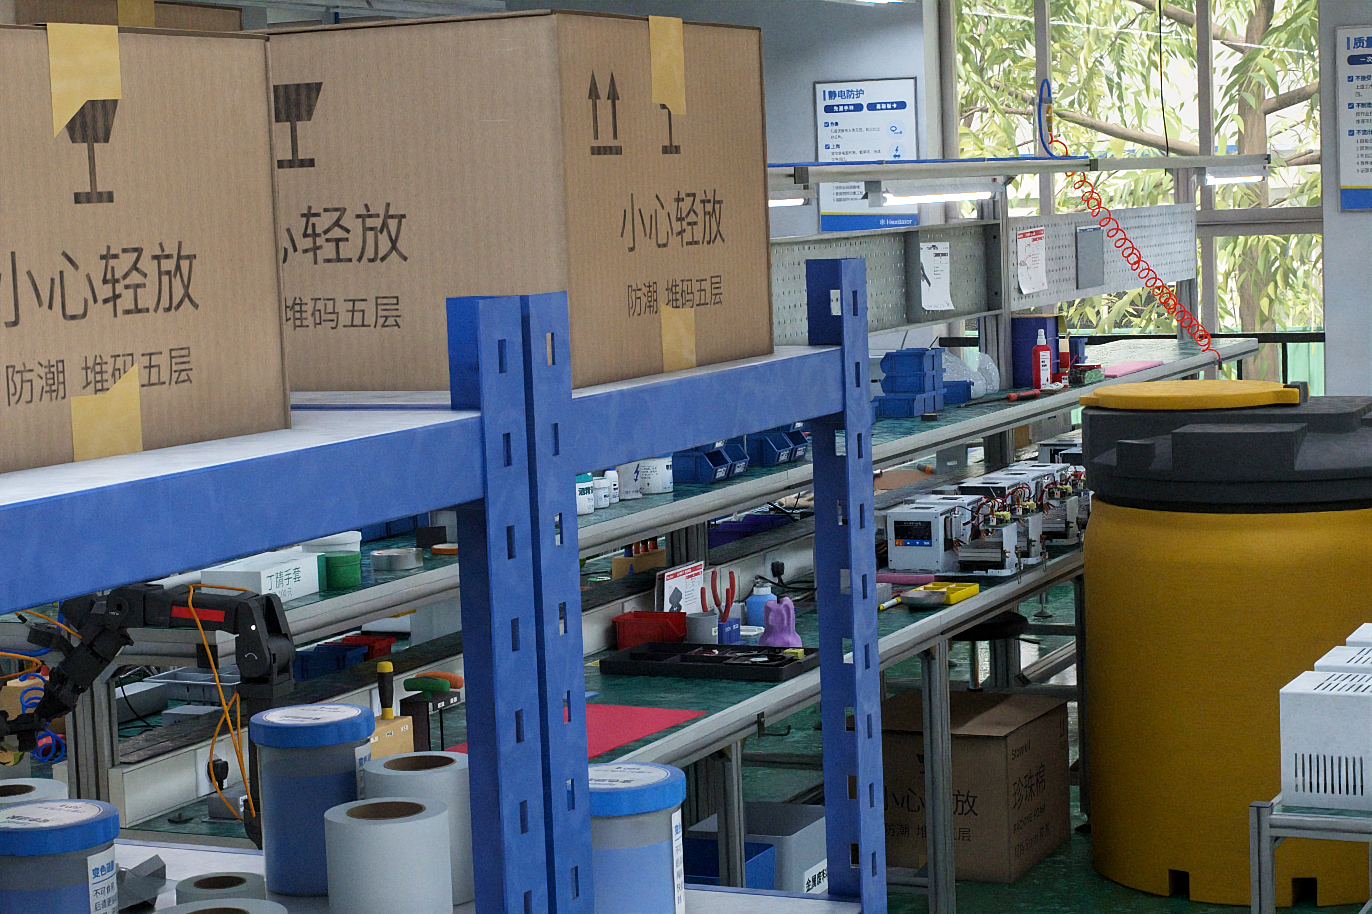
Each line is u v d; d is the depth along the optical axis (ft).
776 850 19.466
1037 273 30.176
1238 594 22.263
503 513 4.831
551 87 5.216
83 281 4.184
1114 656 23.170
